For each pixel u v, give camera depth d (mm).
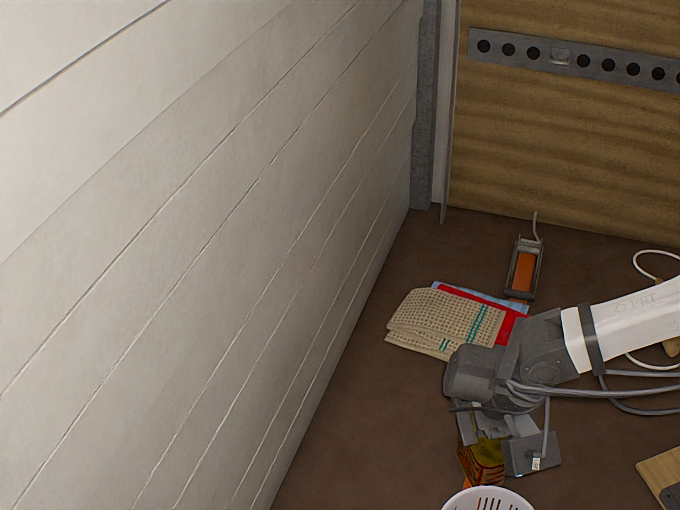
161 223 540
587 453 1063
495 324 1256
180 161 550
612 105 1320
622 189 1424
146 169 504
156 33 464
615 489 1007
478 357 836
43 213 390
